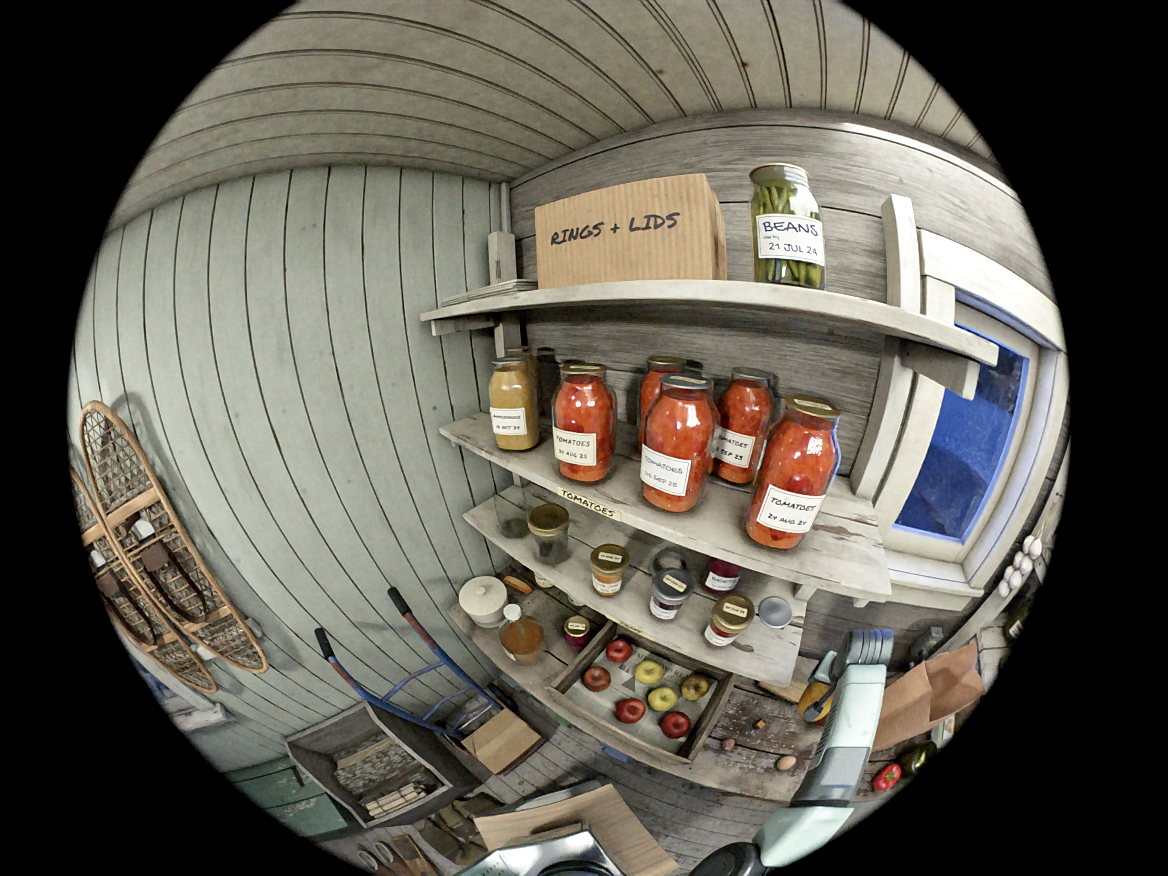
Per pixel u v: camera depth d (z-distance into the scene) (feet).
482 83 0.714
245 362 0.969
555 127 1.254
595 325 2.094
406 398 1.997
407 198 1.518
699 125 1.020
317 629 1.279
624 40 0.444
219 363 0.807
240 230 0.653
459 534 2.638
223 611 0.622
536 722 2.819
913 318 0.318
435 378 2.165
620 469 1.498
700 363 1.685
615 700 1.555
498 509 2.586
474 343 2.386
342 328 1.483
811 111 0.521
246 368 0.982
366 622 1.816
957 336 0.217
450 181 1.716
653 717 1.350
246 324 0.918
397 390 1.924
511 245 2.153
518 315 2.415
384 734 1.616
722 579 1.447
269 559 1.142
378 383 1.811
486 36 0.376
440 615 2.543
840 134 0.497
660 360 1.428
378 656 1.884
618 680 1.739
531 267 2.296
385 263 1.588
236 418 0.963
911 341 0.571
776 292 0.570
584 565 1.933
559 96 0.918
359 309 1.544
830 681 0.574
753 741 0.875
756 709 1.157
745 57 0.357
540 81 0.769
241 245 0.706
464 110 0.923
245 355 0.959
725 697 1.165
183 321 0.502
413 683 2.232
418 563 2.281
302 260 1.107
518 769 1.931
